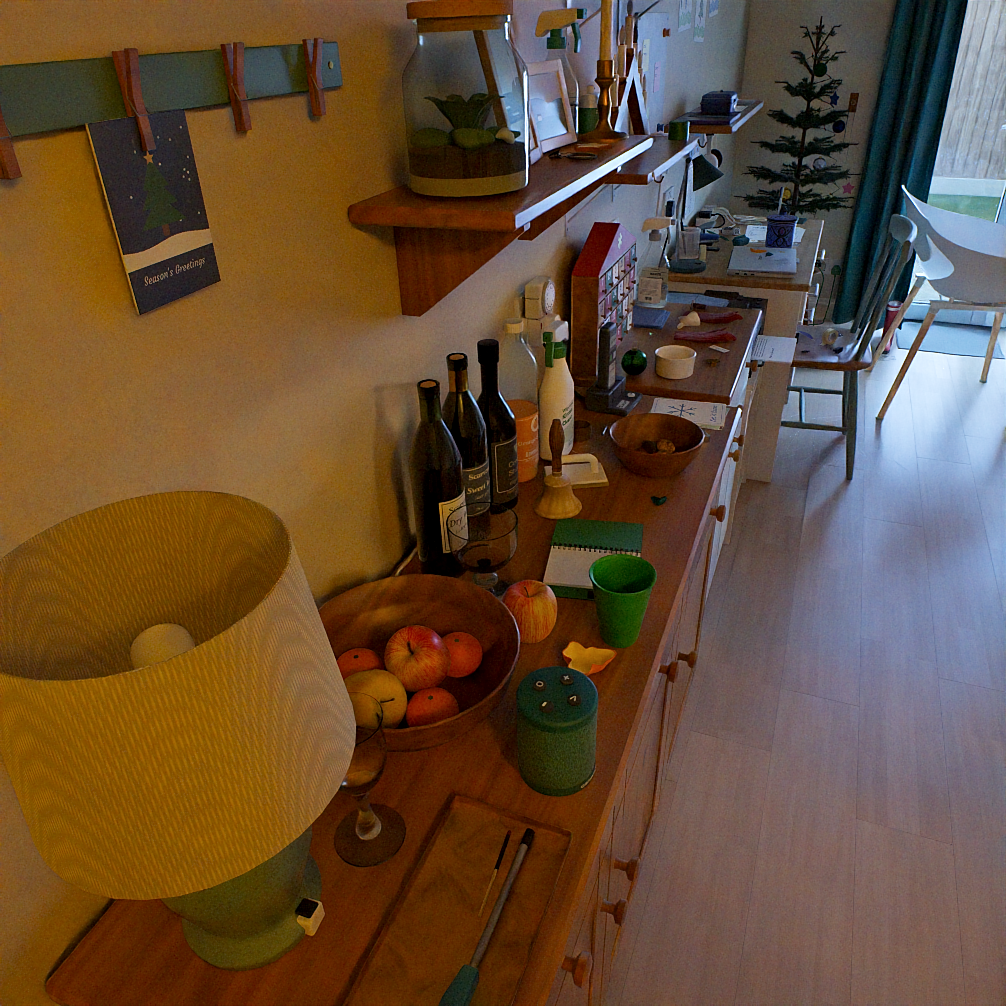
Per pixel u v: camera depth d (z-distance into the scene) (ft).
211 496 1.991
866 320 9.321
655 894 5.090
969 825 5.416
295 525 3.120
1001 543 8.260
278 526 1.904
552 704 2.553
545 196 3.091
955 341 13.298
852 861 5.227
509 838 2.552
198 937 2.231
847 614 7.386
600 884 3.254
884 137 12.346
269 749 1.666
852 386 9.026
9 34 1.724
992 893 4.984
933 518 8.715
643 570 3.271
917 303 14.126
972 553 8.129
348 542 3.532
